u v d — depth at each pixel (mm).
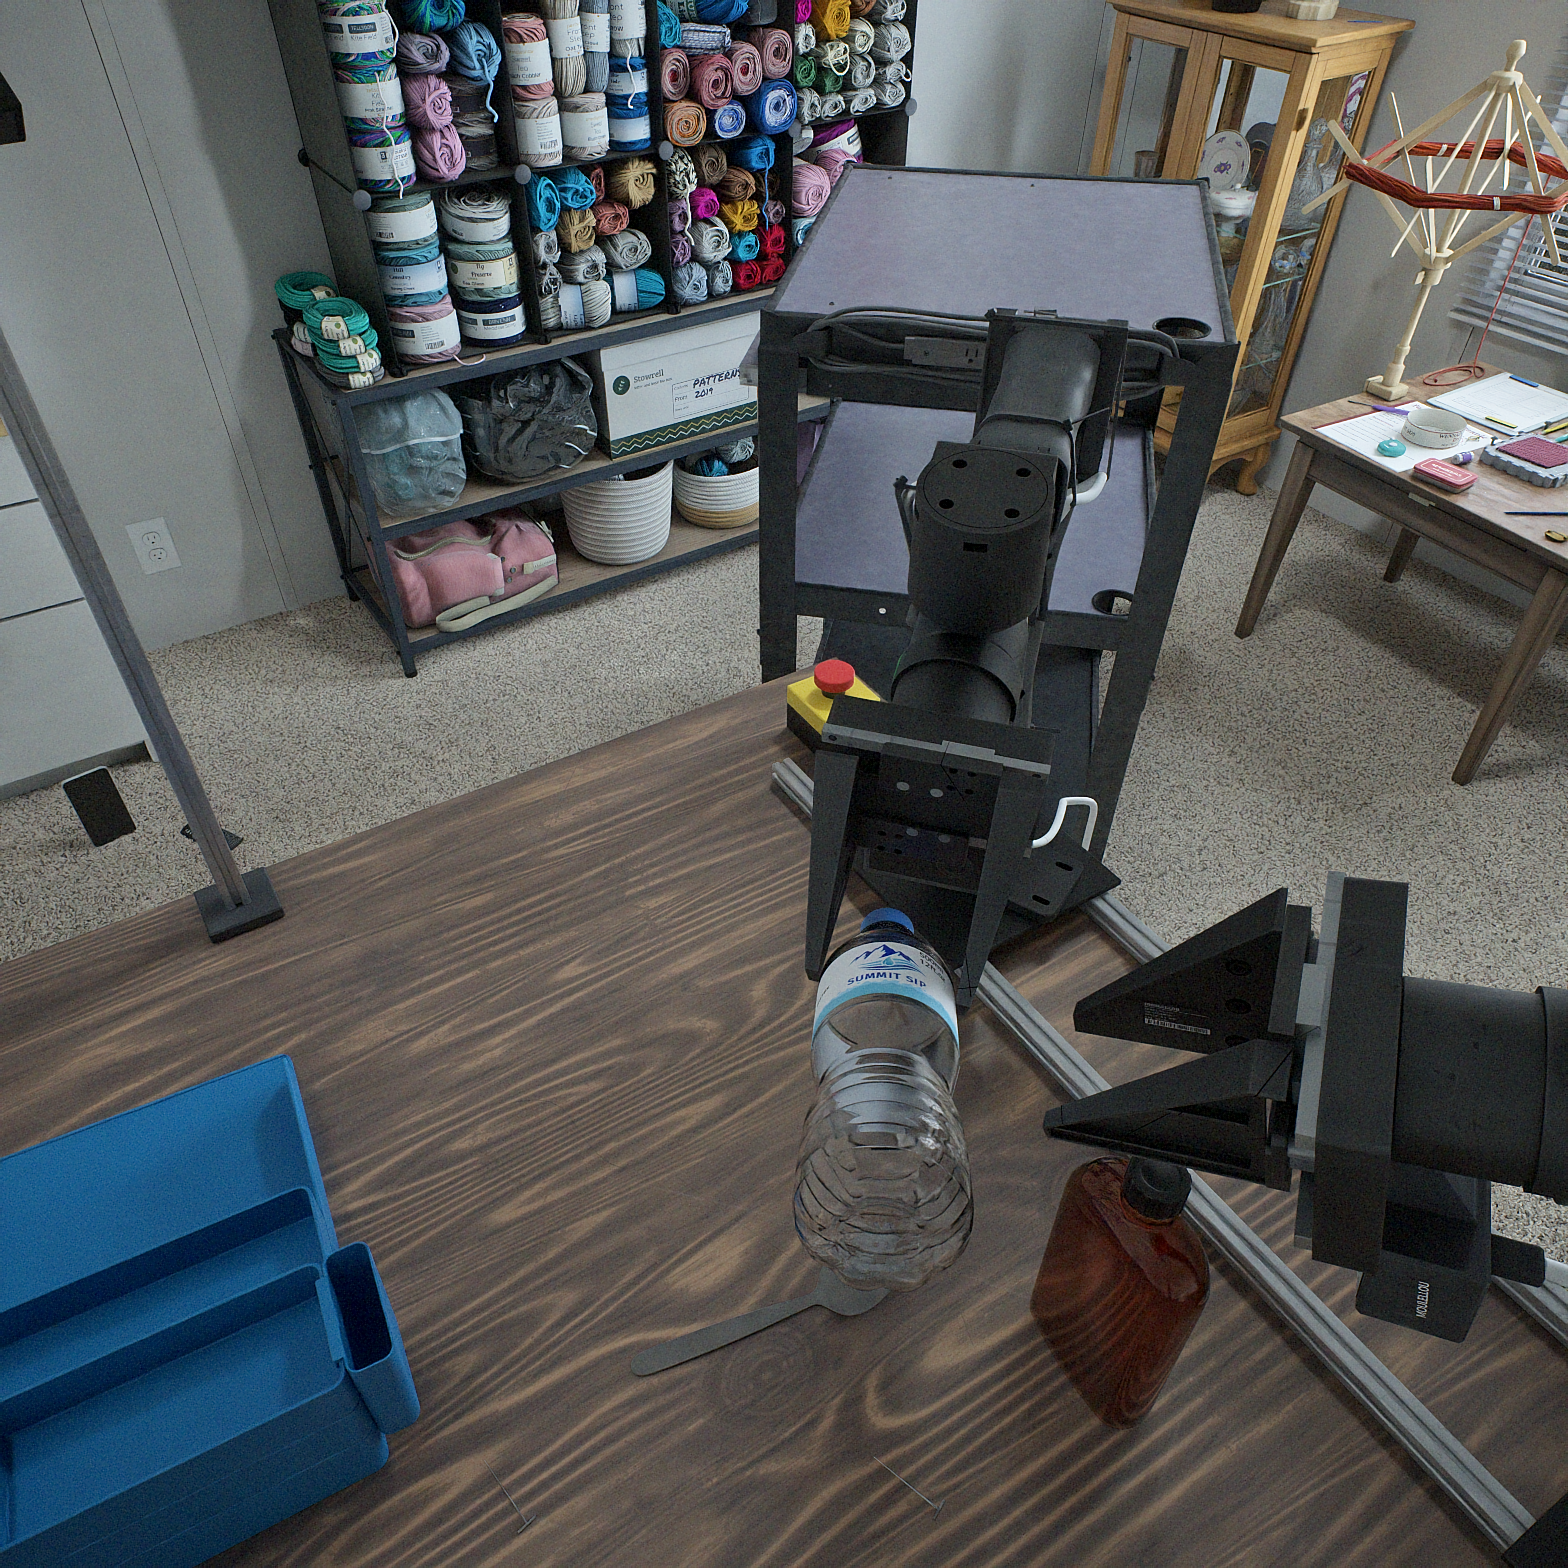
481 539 2738
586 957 1001
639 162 2371
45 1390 643
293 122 2324
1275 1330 774
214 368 2483
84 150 2176
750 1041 937
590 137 2274
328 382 2293
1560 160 2283
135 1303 738
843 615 1730
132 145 2205
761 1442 722
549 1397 741
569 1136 875
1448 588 2950
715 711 1249
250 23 2205
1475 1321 780
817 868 522
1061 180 1886
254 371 2532
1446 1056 342
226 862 995
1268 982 399
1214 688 2643
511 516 2819
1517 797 2387
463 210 2245
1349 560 3047
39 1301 711
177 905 1044
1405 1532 692
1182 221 1732
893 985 480
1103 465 2004
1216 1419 734
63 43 2083
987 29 3043
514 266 2347
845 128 2658
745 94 2391
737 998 969
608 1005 963
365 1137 875
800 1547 682
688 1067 919
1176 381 1396
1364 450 2348
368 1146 869
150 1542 641
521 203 2289
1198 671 2699
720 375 2708
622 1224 824
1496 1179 348
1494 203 2130
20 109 660
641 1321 775
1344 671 2693
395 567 2594
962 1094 902
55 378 2346
